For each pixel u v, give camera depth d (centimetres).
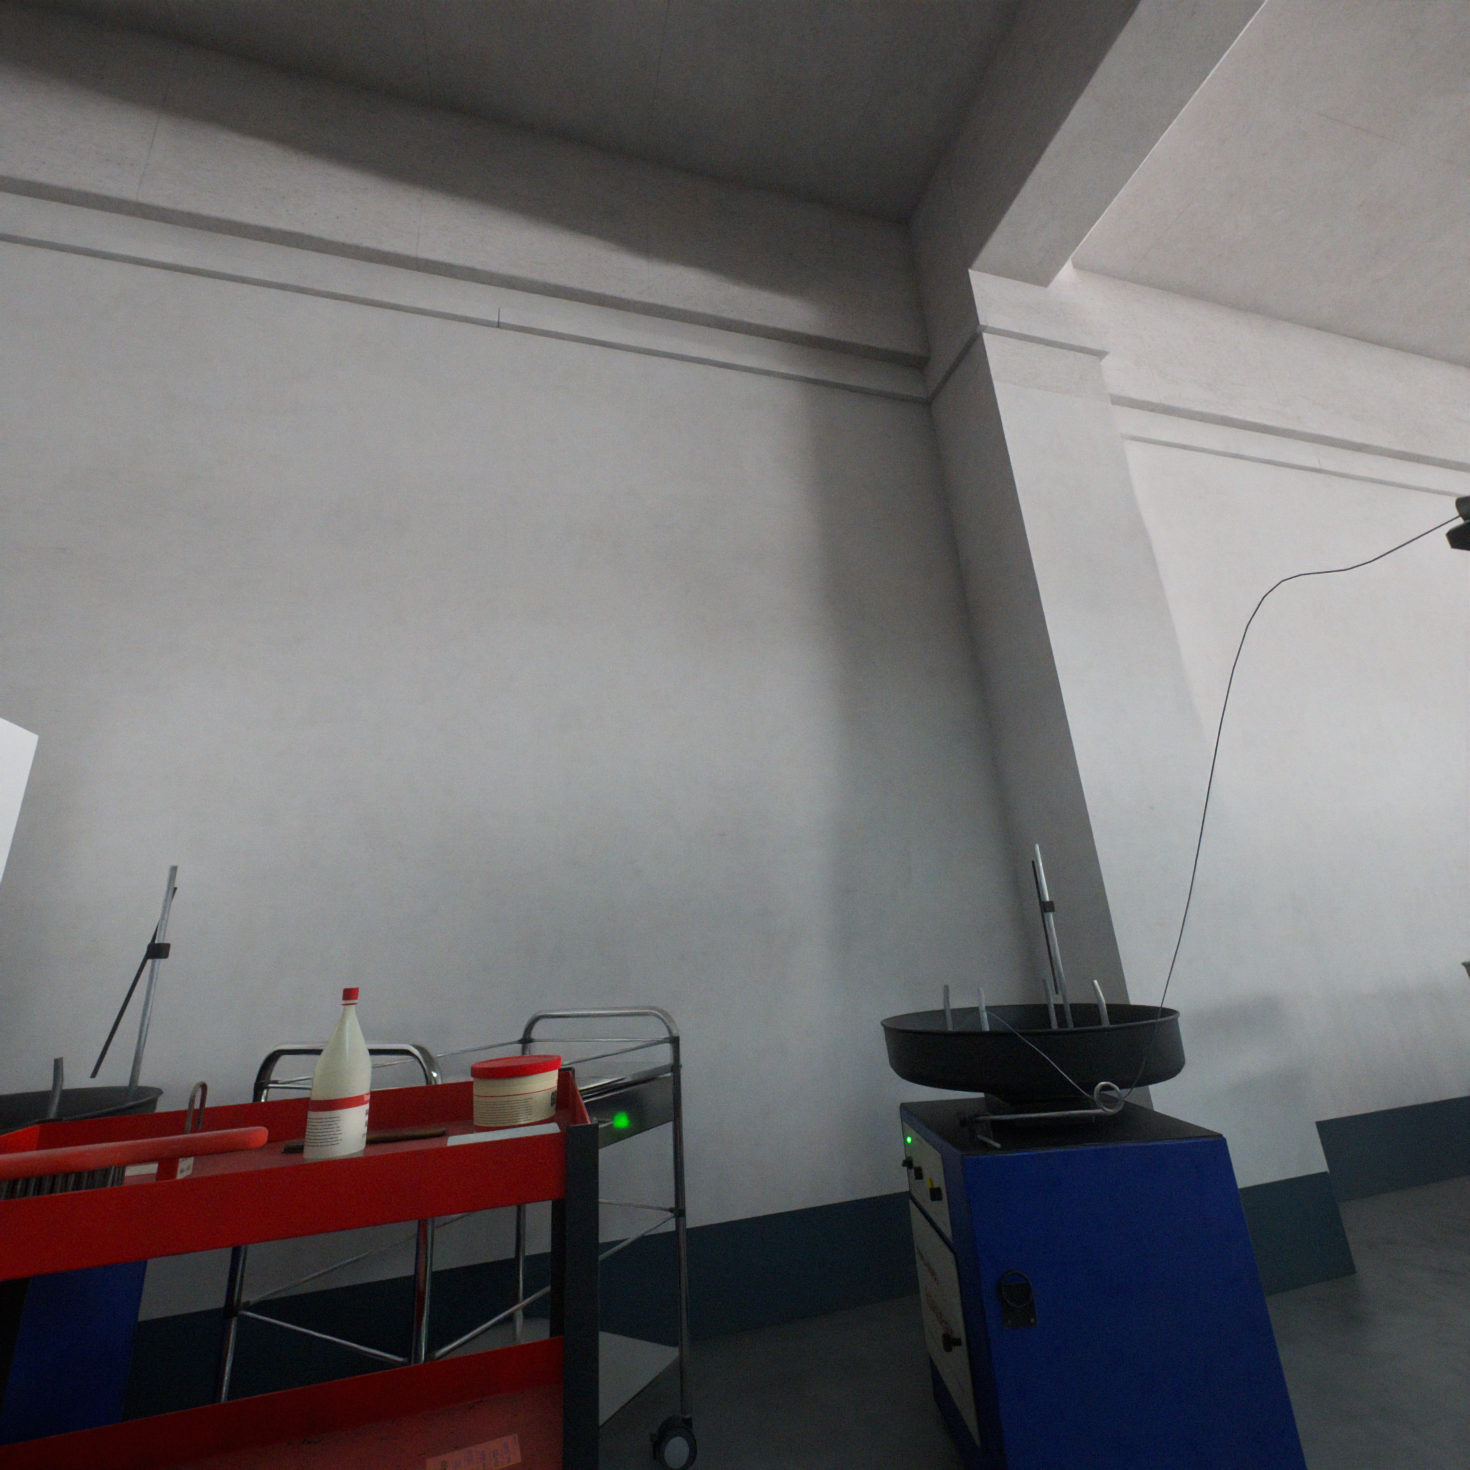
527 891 219.5
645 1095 154.8
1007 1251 125.9
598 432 281.2
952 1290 138.9
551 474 269.2
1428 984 307.5
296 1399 87.8
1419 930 316.2
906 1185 222.3
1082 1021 179.5
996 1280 124.5
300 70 288.5
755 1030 224.8
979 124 306.7
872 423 323.8
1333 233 384.6
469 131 304.1
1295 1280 202.8
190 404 239.6
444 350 273.8
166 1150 65.5
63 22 265.9
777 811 250.6
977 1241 126.3
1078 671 254.1
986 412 295.5
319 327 262.2
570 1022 211.1
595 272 298.1
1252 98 319.6
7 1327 83.6
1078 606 264.4
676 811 240.5
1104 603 268.6
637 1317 192.5
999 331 300.3
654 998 219.6
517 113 307.6
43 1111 135.3
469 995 206.1
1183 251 389.3
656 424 290.2
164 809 200.1
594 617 255.2
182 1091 181.5
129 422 232.1
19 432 221.7
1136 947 223.9
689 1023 220.1
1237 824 306.9
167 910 139.8
